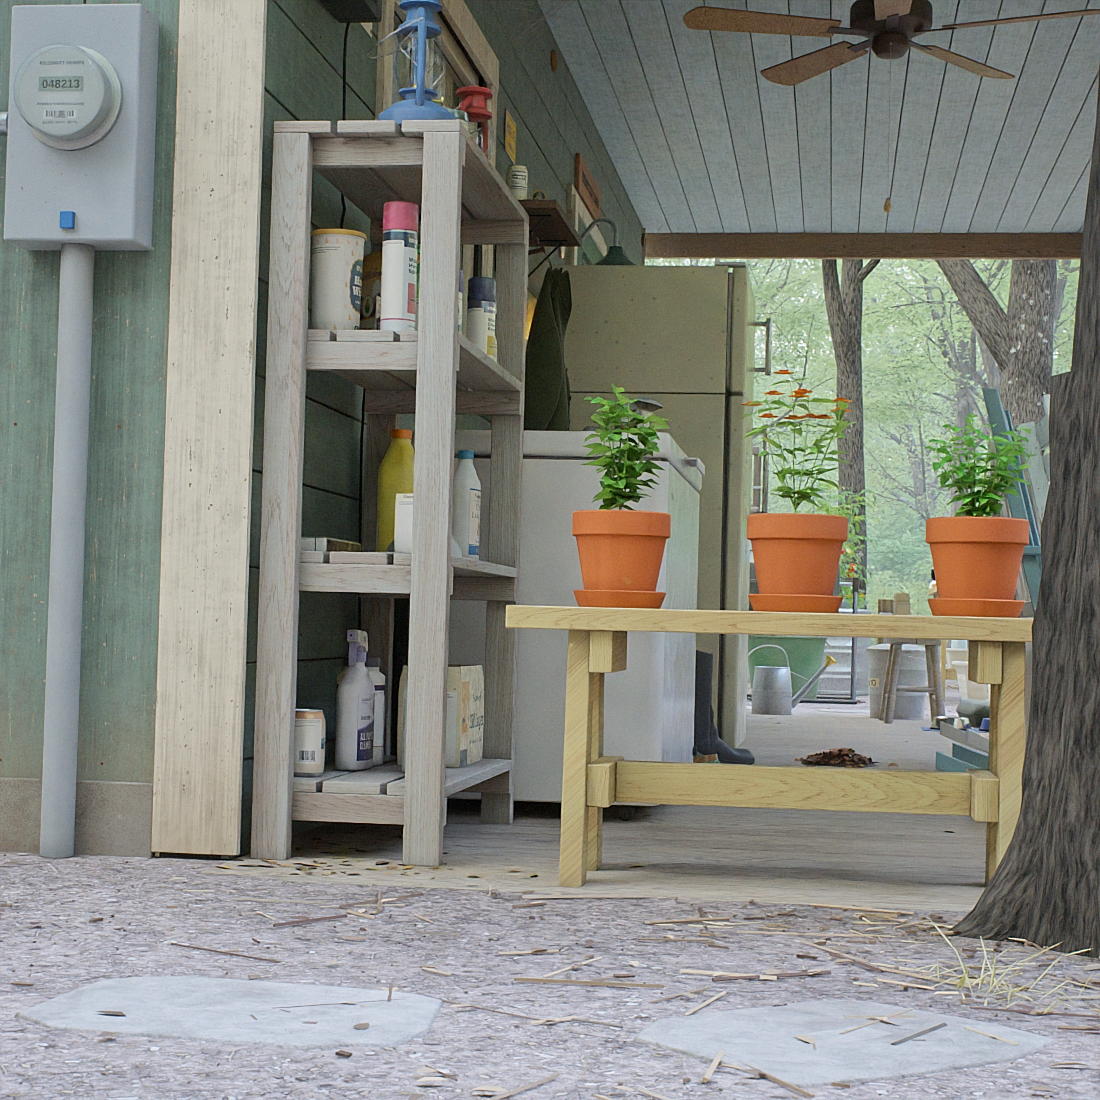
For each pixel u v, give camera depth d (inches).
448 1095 72.94
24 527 144.80
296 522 142.94
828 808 134.74
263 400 147.54
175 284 143.22
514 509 172.76
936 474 1126.46
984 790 129.52
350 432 174.14
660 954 105.86
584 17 280.55
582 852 131.96
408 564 143.21
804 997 94.48
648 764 136.48
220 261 142.84
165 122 144.52
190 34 143.79
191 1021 84.18
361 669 155.41
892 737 336.19
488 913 119.20
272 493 143.16
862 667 566.58
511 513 172.79
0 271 145.80
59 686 140.66
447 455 141.55
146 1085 73.24
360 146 144.82
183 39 143.85
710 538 261.23
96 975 95.27
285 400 143.30
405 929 112.12
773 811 191.30
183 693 141.97
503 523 172.85
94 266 144.82
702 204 400.97
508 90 252.37
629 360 263.57
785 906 125.71
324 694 167.15
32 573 144.58
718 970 101.35
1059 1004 94.44
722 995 94.43
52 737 140.58
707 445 261.76
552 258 293.86
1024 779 114.58
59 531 141.10
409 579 143.10
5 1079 73.59
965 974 95.02
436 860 140.54
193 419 142.65
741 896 129.37
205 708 141.71
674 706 189.51
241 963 99.66
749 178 376.86
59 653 140.75
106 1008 86.44
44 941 104.73
